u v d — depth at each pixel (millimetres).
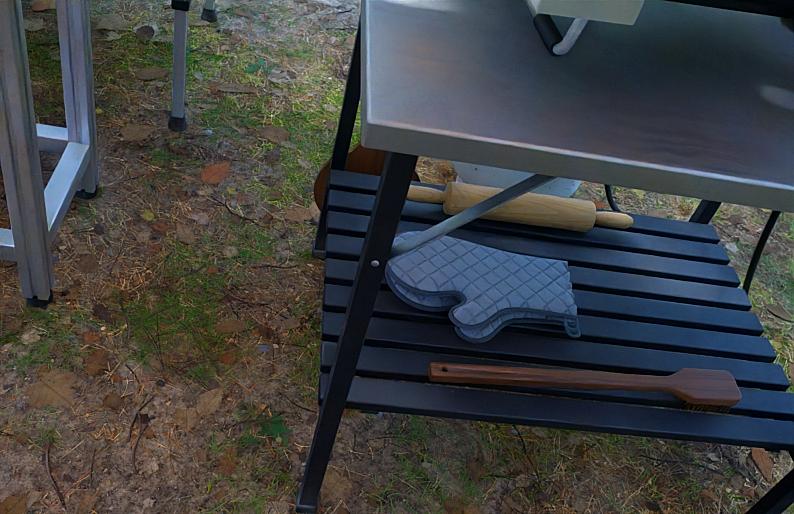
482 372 1078
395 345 1118
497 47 778
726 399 1113
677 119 750
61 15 1239
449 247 1196
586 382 1095
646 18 909
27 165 1096
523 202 1325
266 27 2119
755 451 1410
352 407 1030
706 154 714
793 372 1580
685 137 729
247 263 1478
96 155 1467
